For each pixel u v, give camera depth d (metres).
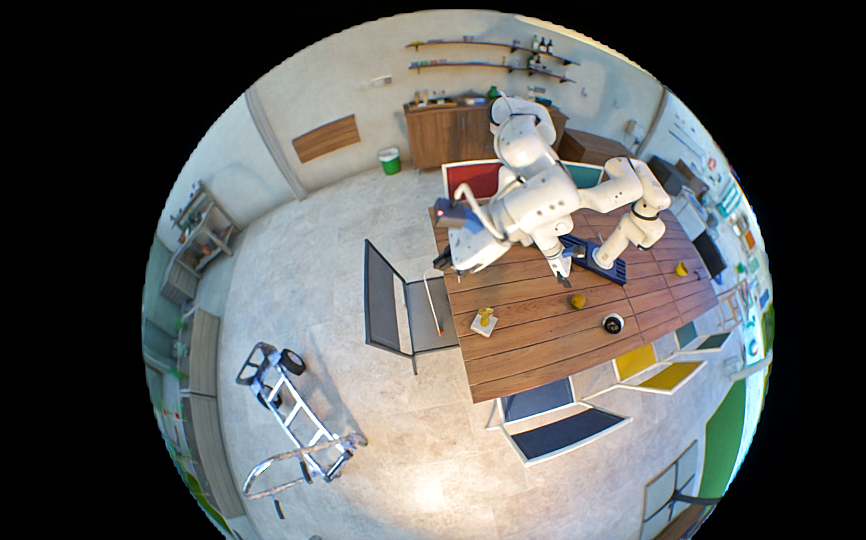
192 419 0.877
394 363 1.585
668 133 1.501
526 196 0.272
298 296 1.766
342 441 1.128
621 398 1.472
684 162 1.897
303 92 0.922
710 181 2.105
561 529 1.132
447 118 1.564
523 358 0.845
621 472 1.261
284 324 1.679
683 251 1.078
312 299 1.753
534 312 0.905
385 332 0.913
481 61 1.126
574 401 1.078
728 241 2.468
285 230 2.064
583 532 1.093
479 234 0.350
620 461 1.296
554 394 1.090
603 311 0.908
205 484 0.647
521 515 1.208
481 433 1.431
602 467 1.296
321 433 1.159
